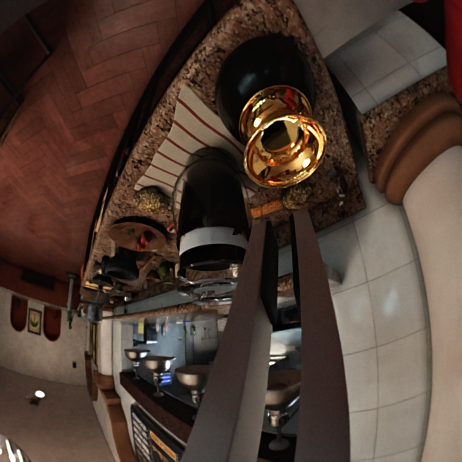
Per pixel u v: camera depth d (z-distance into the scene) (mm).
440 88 169
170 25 764
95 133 1271
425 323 307
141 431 1295
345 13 228
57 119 1032
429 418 151
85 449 1706
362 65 372
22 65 524
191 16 738
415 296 361
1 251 3051
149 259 1019
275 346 4159
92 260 1035
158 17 709
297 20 205
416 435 170
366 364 434
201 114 363
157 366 1453
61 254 3384
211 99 336
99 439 2227
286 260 783
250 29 226
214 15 447
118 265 830
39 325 4332
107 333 2607
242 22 216
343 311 554
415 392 254
